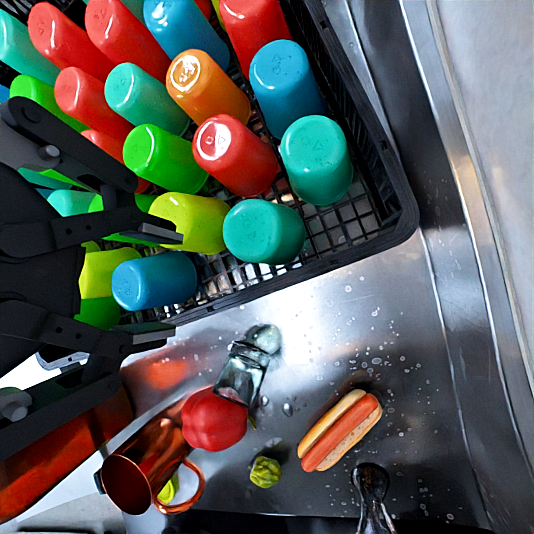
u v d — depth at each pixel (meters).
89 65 0.305
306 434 0.302
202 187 0.337
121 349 0.125
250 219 0.218
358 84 0.183
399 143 0.259
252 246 0.219
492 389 0.184
